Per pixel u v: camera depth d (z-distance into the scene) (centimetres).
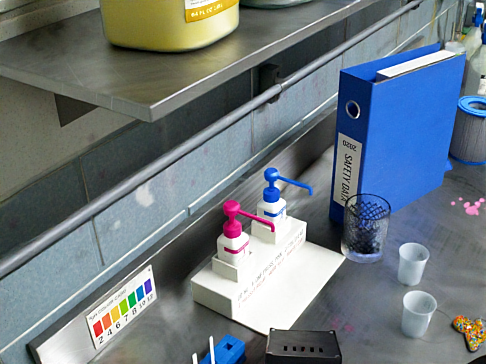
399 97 93.4
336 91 134.2
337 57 127.7
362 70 95.5
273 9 59.8
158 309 88.9
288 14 57.9
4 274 58.3
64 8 60.1
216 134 94.6
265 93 95.6
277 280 93.3
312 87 121.1
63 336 73.0
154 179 84.0
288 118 115.7
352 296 90.2
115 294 79.7
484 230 103.8
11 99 58.0
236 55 46.9
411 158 104.8
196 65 45.1
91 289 79.0
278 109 110.8
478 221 106.3
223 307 86.1
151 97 39.7
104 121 71.3
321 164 126.9
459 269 94.5
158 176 84.6
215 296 85.9
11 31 55.3
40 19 57.9
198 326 85.5
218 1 47.4
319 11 58.8
